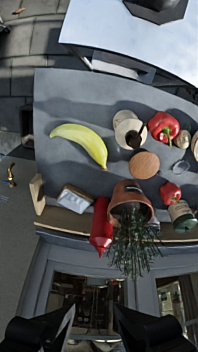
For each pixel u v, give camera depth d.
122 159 0.430
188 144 0.328
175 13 0.176
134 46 0.264
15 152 1.071
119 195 0.400
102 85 0.300
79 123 0.364
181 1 0.144
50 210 0.557
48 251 0.565
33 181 0.429
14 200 0.672
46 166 0.454
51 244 0.600
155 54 0.273
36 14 0.536
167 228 0.603
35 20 0.574
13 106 1.050
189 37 0.221
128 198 0.363
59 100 0.323
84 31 0.239
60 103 0.328
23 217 0.606
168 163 0.432
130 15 0.204
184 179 0.470
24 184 0.794
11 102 1.023
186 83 0.335
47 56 0.804
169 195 0.429
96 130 0.376
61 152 0.420
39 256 0.531
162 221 0.632
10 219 0.571
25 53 0.757
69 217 0.553
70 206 0.513
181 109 0.322
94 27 0.232
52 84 0.295
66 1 0.493
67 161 0.440
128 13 0.201
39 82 0.289
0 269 0.368
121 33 0.242
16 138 1.261
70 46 0.295
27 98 1.017
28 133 1.133
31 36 0.668
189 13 0.169
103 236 0.384
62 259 0.552
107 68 0.730
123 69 0.730
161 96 0.307
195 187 0.493
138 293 0.474
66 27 0.228
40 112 0.341
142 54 0.277
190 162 0.424
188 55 0.257
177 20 0.191
